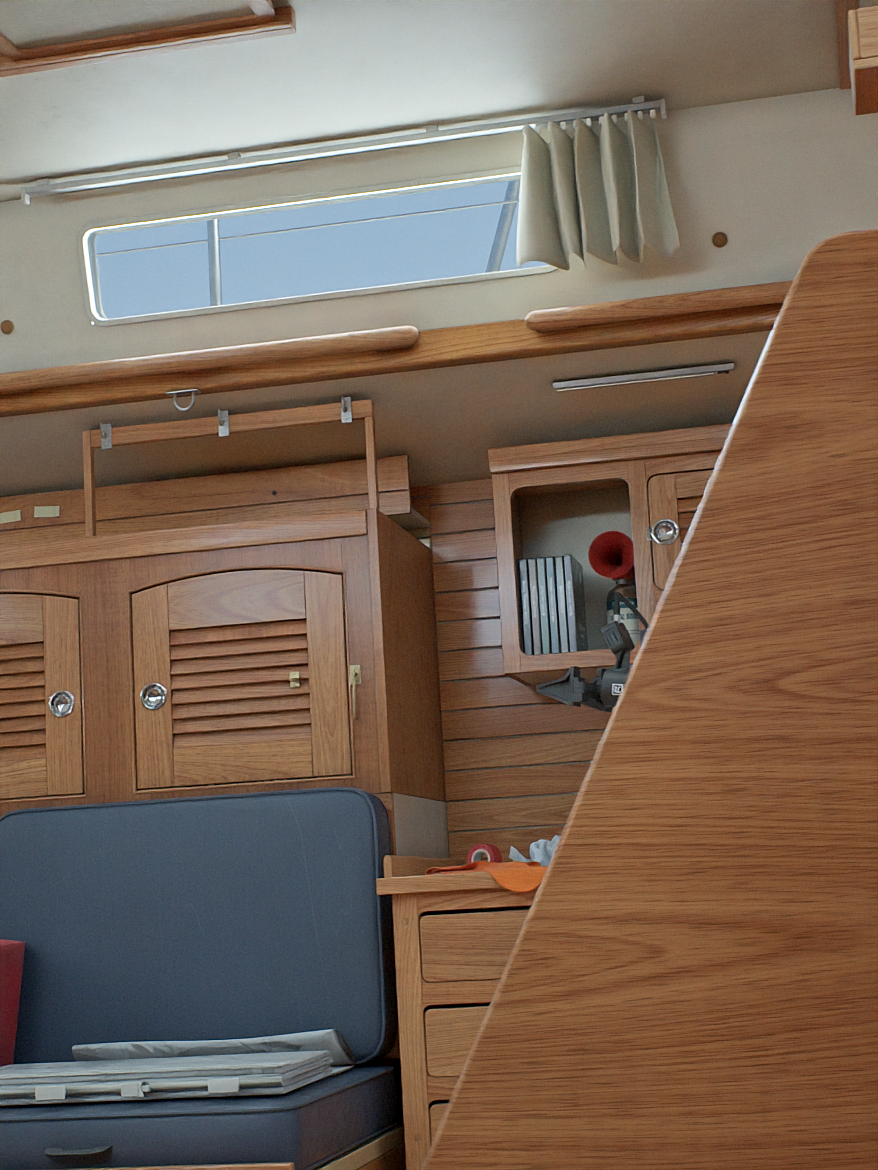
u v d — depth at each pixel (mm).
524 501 3634
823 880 1031
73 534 3638
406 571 3437
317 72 2913
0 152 3127
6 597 3377
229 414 3377
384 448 3523
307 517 3276
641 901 1049
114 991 3123
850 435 1062
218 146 3140
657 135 3027
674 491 3363
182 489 3606
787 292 3028
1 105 2972
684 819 1051
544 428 3452
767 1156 1017
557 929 1057
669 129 3090
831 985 1023
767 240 3083
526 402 3350
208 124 3063
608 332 3128
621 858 1055
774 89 3031
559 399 3341
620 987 1045
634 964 1045
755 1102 1022
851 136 3040
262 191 3224
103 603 3337
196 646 3300
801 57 2933
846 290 1074
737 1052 1028
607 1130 1036
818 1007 1022
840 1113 1012
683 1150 1026
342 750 3212
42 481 3639
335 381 3262
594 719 3556
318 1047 2935
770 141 3064
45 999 3147
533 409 3377
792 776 1042
